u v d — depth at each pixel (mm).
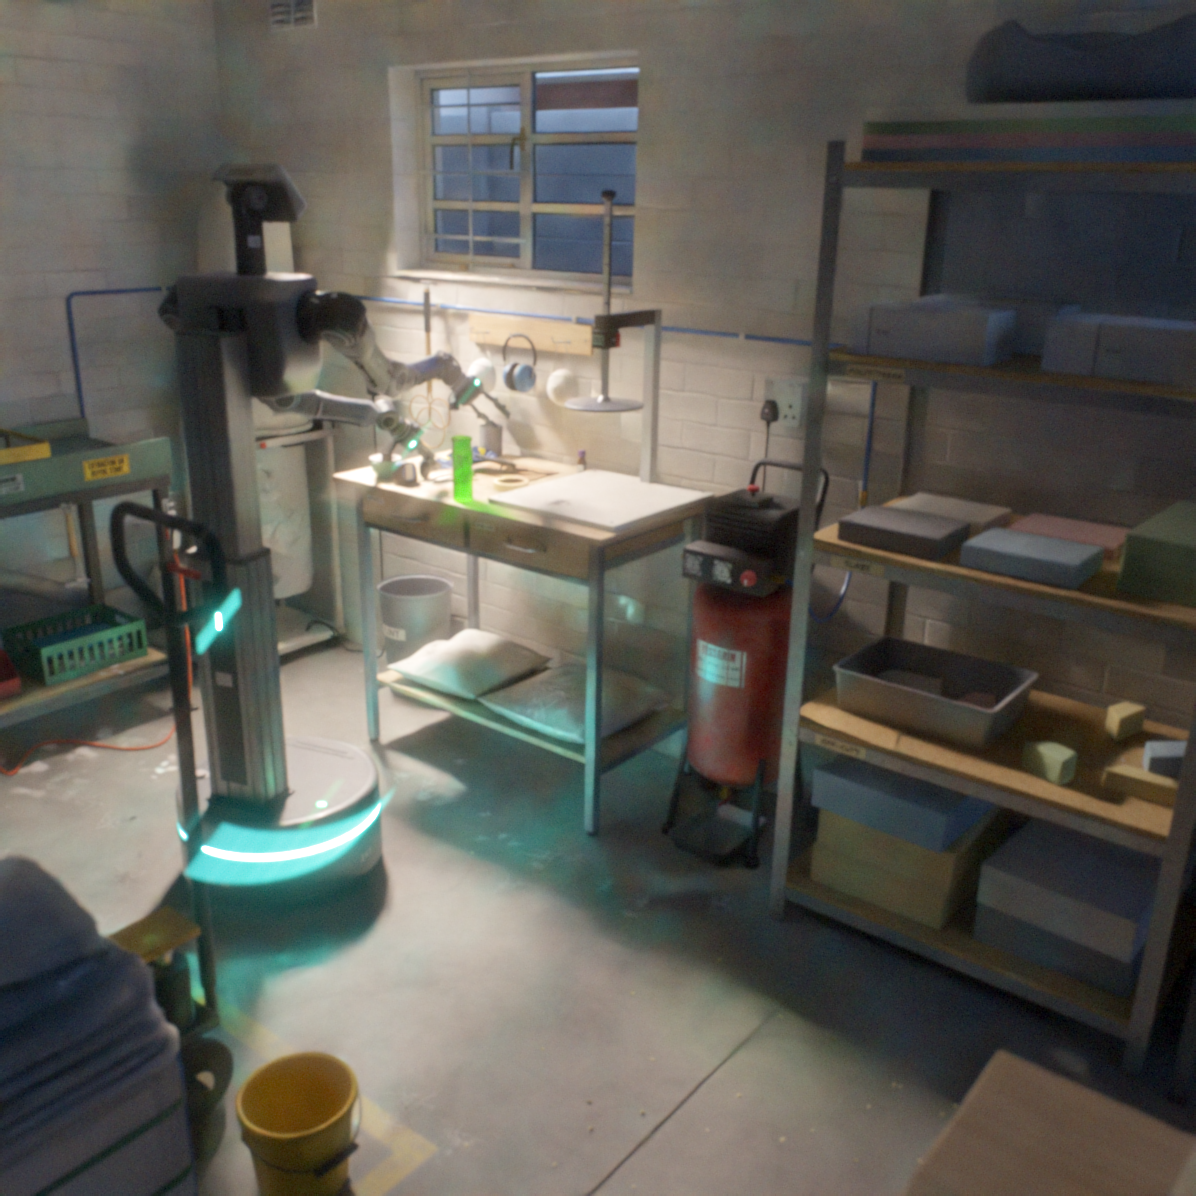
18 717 3619
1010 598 2390
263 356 2668
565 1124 2317
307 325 2676
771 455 3322
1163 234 2567
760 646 3054
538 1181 2183
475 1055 2497
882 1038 2570
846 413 3145
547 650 4075
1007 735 2730
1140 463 2714
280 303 2619
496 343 3843
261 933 2891
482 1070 2455
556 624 4016
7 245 3947
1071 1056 2526
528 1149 2256
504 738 3938
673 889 3104
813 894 2891
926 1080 2450
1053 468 2840
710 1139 2287
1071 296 2717
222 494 2699
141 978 1797
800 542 2660
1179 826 2286
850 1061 2500
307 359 2737
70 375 4213
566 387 3633
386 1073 2442
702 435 3451
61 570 4348
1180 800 2273
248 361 2664
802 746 3504
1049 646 2956
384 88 3897
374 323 4210
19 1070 1652
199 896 2256
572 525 3109
